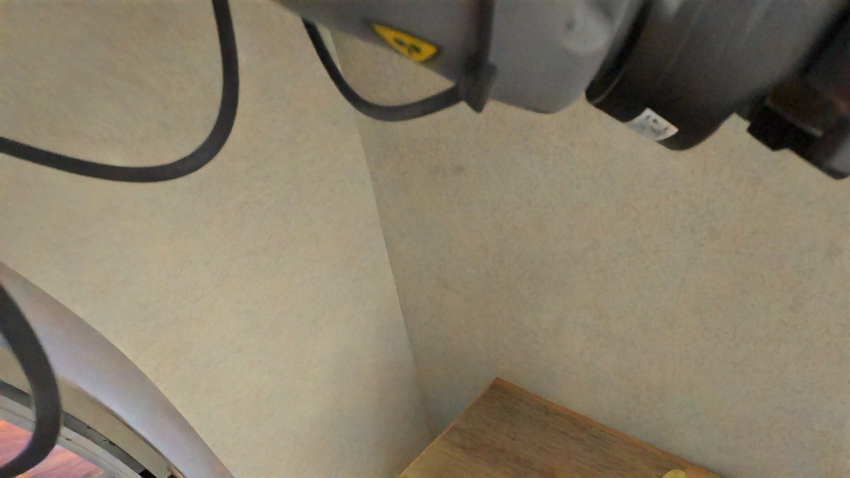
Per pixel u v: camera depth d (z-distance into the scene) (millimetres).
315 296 685
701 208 452
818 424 546
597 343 653
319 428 817
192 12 478
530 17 132
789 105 159
